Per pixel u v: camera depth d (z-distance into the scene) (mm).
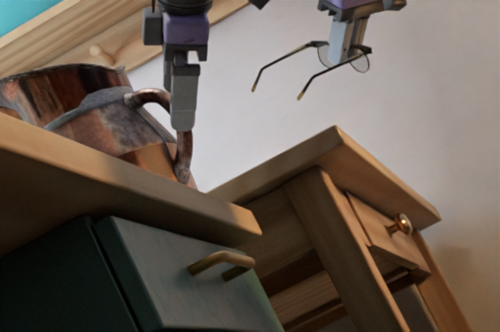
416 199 2042
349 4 1953
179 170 1729
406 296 2393
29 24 2467
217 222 1298
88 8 2484
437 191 2394
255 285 1399
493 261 2350
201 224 1276
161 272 1096
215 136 2538
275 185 1533
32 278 1064
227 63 2545
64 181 954
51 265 1059
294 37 2508
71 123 1747
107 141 1719
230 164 2523
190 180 1755
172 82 1579
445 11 2422
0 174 878
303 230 1531
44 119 1771
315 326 2352
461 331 2259
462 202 2378
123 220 1073
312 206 1518
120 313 1037
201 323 1128
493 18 2393
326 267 1506
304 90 1953
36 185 934
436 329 2370
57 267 1058
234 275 1279
